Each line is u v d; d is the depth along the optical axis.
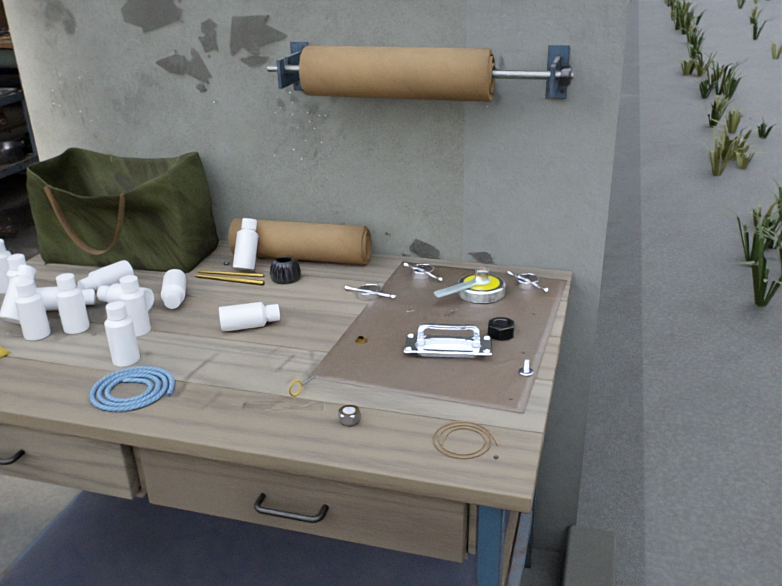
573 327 1.705
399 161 1.652
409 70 1.428
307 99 1.650
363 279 1.626
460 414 1.174
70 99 1.815
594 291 1.655
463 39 1.507
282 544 1.689
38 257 1.782
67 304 1.411
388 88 1.457
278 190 1.764
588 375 1.745
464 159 1.610
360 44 1.568
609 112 1.489
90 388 1.268
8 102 4.540
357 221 1.742
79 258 1.730
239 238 1.650
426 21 1.512
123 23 1.694
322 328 1.434
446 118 1.584
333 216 1.753
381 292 1.547
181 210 1.624
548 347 1.349
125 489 1.232
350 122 1.645
